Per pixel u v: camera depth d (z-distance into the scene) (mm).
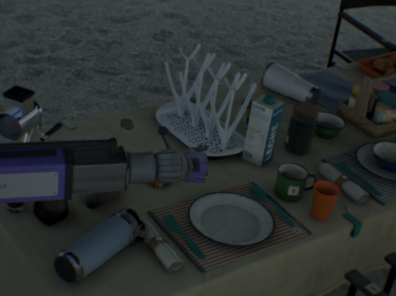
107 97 3960
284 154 2271
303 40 5084
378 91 2519
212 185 2065
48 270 1671
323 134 2369
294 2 5760
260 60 4680
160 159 1599
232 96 2128
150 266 1731
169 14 5159
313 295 2041
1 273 1837
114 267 1711
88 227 1826
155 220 1882
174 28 4946
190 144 2215
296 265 1904
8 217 1816
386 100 2420
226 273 1748
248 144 2177
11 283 1781
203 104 2297
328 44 5084
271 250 1847
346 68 2914
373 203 2100
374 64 2930
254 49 4823
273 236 1892
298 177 2088
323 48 5007
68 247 1632
